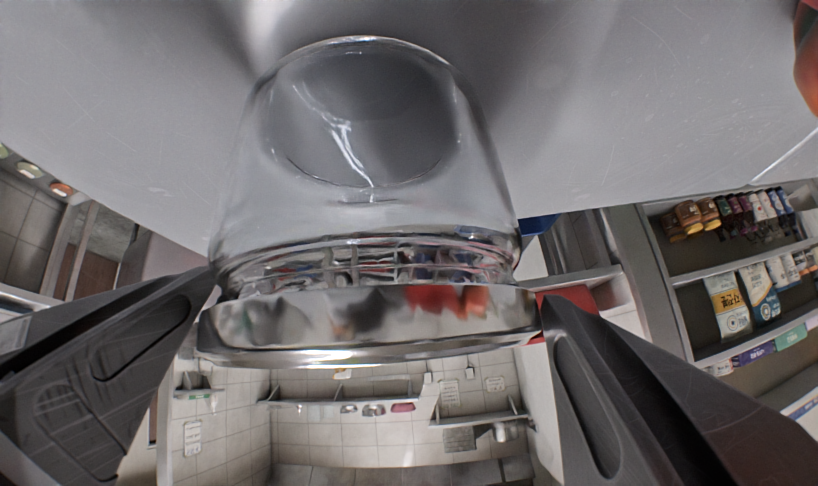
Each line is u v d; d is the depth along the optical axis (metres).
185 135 0.090
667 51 0.071
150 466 2.276
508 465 2.461
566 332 0.052
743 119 0.097
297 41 0.067
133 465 2.084
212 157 0.103
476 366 2.964
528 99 0.092
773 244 1.111
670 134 0.110
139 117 0.078
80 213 1.649
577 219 1.352
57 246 1.121
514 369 2.895
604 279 1.069
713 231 1.215
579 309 0.060
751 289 0.874
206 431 2.023
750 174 0.148
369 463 2.680
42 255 1.060
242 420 2.511
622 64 0.078
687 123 0.103
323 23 0.064
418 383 2.971
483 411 2.766
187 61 0.065
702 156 0.127
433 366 3.024
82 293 2.124
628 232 1.019
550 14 0.064
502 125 0.104
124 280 1.428
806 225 1.049
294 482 2.554
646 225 1.037
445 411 2.818
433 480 2.464
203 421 2.026
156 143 0.090
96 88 0.063
